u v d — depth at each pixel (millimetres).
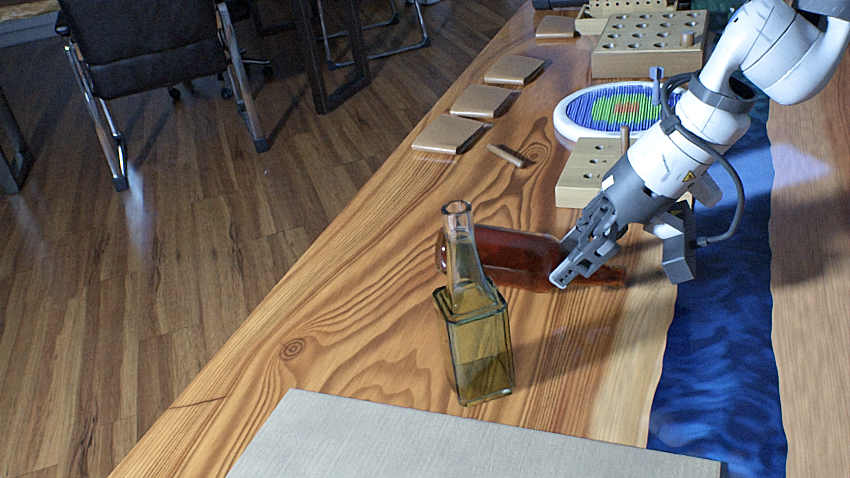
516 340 860
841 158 1104
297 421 792
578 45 1683
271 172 3172
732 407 731
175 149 3538
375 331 910
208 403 842
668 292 896
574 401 767
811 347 785
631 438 716
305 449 757
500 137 1329
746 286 885
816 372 755
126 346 2264
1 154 3266
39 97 4543
